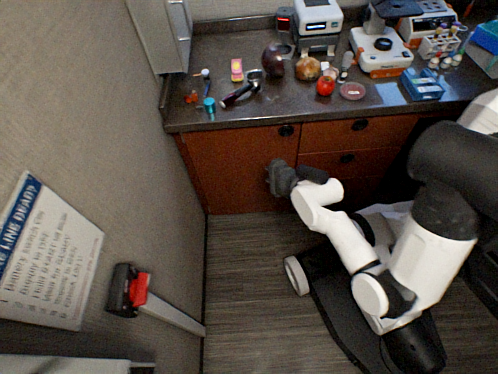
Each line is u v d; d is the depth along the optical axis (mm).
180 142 1131
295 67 1117
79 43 522
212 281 1539
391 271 471
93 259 504
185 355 1048
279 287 1496
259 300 1466
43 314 379
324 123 1052
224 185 1376
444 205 365
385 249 1092
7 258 332
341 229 608
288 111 975
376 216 920
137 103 776
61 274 420
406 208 904
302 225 1691
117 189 623
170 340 895
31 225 371
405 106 955
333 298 1291
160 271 853
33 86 401
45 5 439
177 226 1074
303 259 1361
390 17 921
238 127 1048
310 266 1340
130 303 568
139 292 579
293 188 697
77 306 450
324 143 1148
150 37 846
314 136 1110
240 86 1072
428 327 1199
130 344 628
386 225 883
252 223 1722
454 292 1422
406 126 1087
